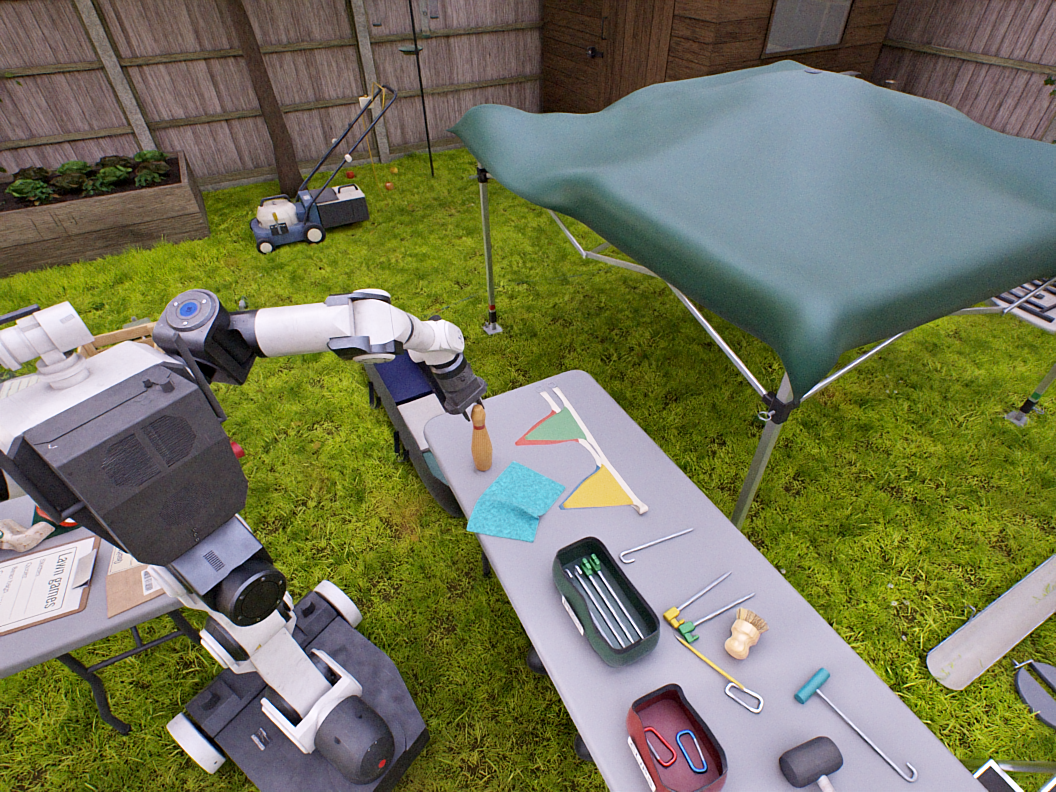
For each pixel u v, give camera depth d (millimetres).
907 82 4716
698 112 2239
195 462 873
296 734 1454
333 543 2257
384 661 1759
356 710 1490
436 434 1712
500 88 5822
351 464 2576
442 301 3671
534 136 2488
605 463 1616
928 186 1801
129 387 846
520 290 3766
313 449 2671
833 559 2180
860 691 1144
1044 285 1843
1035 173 2033
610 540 1421
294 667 1507
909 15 4547
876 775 1033
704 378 3035
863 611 2043
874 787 1019
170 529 901
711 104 2229
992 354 3195
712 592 1311
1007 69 4102
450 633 1999
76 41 4163
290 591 2126
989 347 3246
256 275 3968
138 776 1673
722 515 1477
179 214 4208
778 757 1056
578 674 1173
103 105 4445
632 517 1474
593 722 1104
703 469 2572
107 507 784
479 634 1978
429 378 3068
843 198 1706
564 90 5470
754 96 2138
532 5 5496
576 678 1167
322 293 3737
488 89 5766
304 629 1800
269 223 4169
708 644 1219
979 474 2525
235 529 1047
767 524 2319
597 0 4618
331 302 1000
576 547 1362
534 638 1235
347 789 1487
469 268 4014
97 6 4094
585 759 1650
